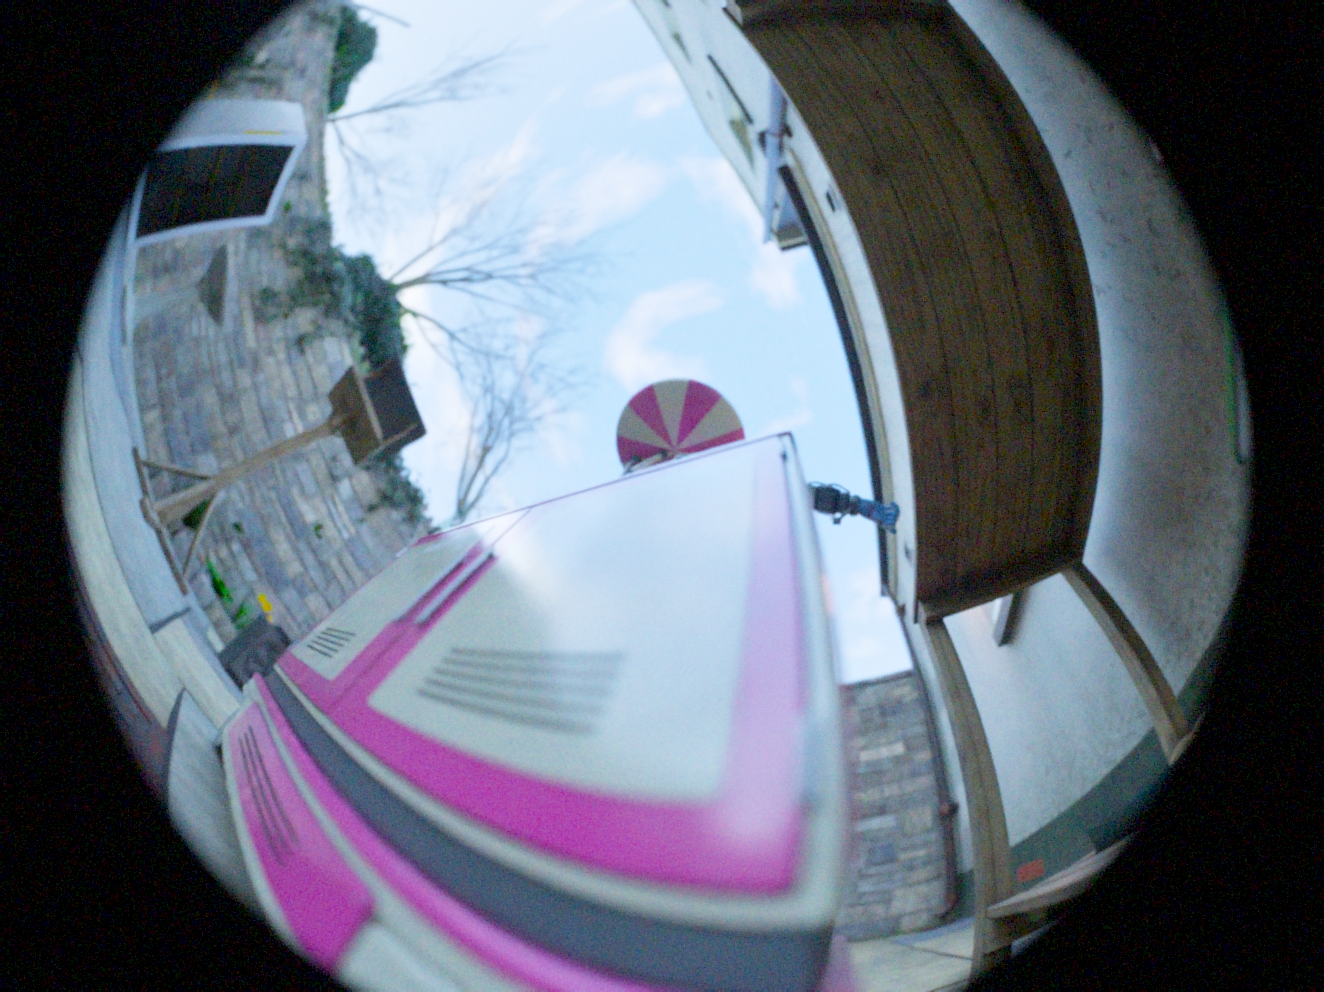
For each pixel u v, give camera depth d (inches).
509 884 2.71
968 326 15.81
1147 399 7.77
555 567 11.91
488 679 7.28
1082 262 9.05
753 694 4.93
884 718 73.47
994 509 19.29
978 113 8.68
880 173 13.76
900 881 30.50
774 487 11.31
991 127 8.84
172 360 29.52
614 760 4.51
